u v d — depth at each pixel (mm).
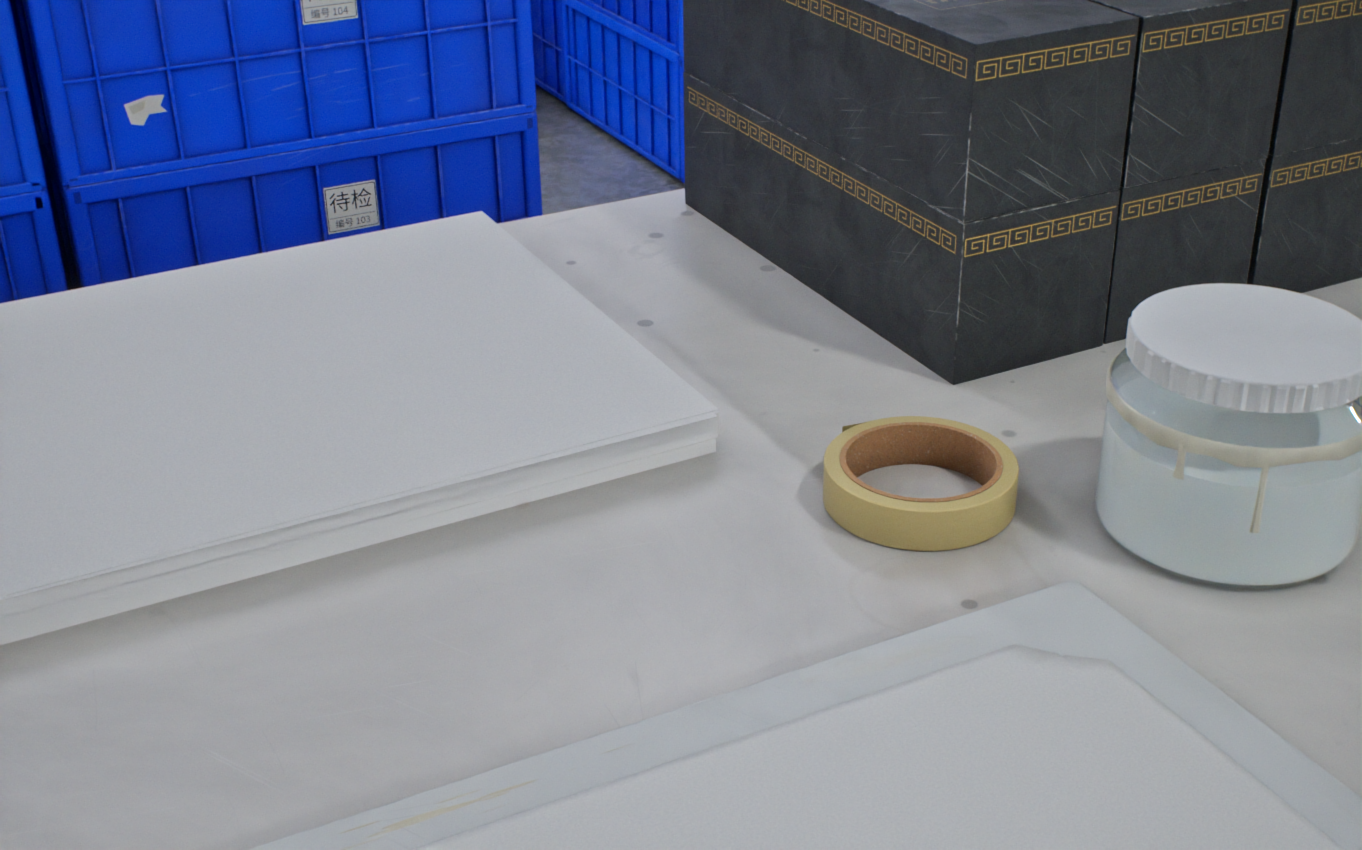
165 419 893
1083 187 955
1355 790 656
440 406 902
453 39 2107
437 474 837
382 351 964
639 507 854
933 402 952
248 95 2017
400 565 808
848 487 822
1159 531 783
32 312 1019
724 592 784
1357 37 1006
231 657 744
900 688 709
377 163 2123
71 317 1012
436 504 834
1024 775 658
